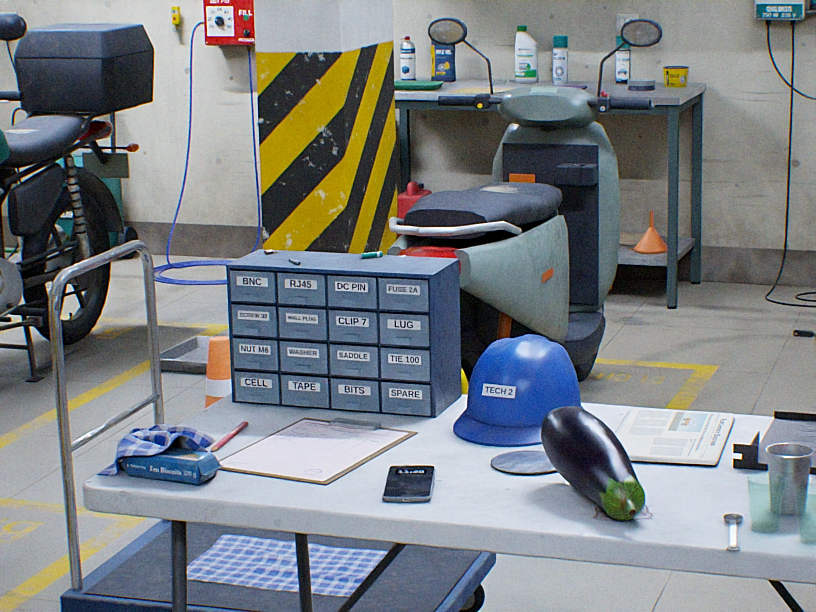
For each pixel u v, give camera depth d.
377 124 5.803
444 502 2.879
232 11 8.268
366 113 5.708
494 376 3.202
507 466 3.027
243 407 3.434
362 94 5.667
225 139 8.580
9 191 6.848
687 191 7.907
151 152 8.723
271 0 5.529
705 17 7.724
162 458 3.002
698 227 7.860
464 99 5.938
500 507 2.850
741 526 2.740
